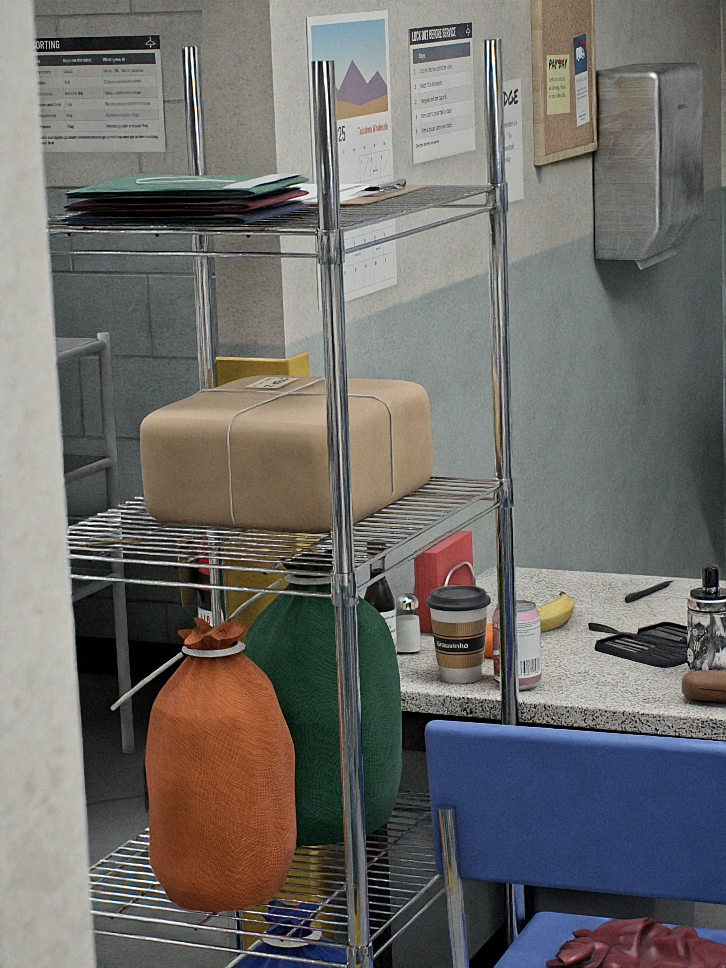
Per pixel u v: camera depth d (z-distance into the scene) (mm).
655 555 4979
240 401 3032
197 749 2891
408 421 3082
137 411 5990
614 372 4672
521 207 4157
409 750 3813
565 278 4384
